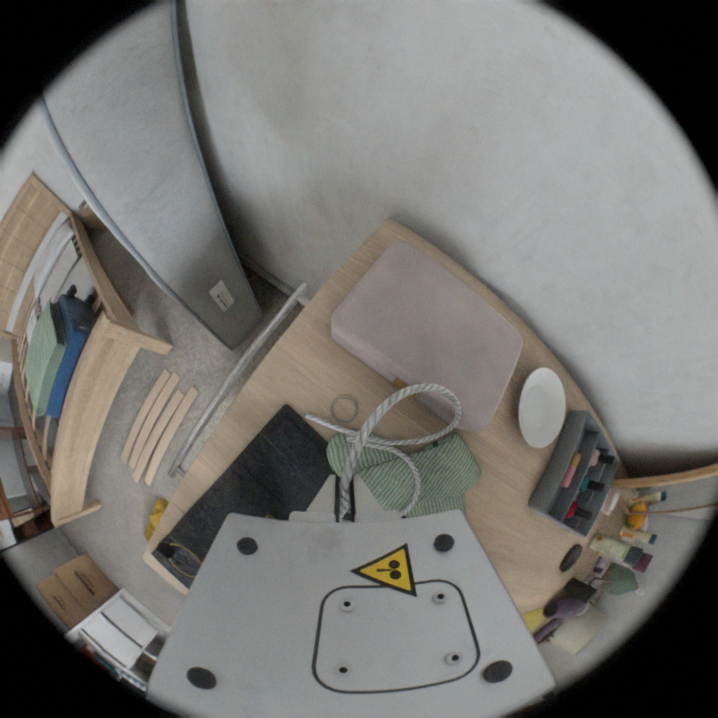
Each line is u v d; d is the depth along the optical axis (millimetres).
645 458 173
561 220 134
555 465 213
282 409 221
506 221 186
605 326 166
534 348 260
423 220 267
